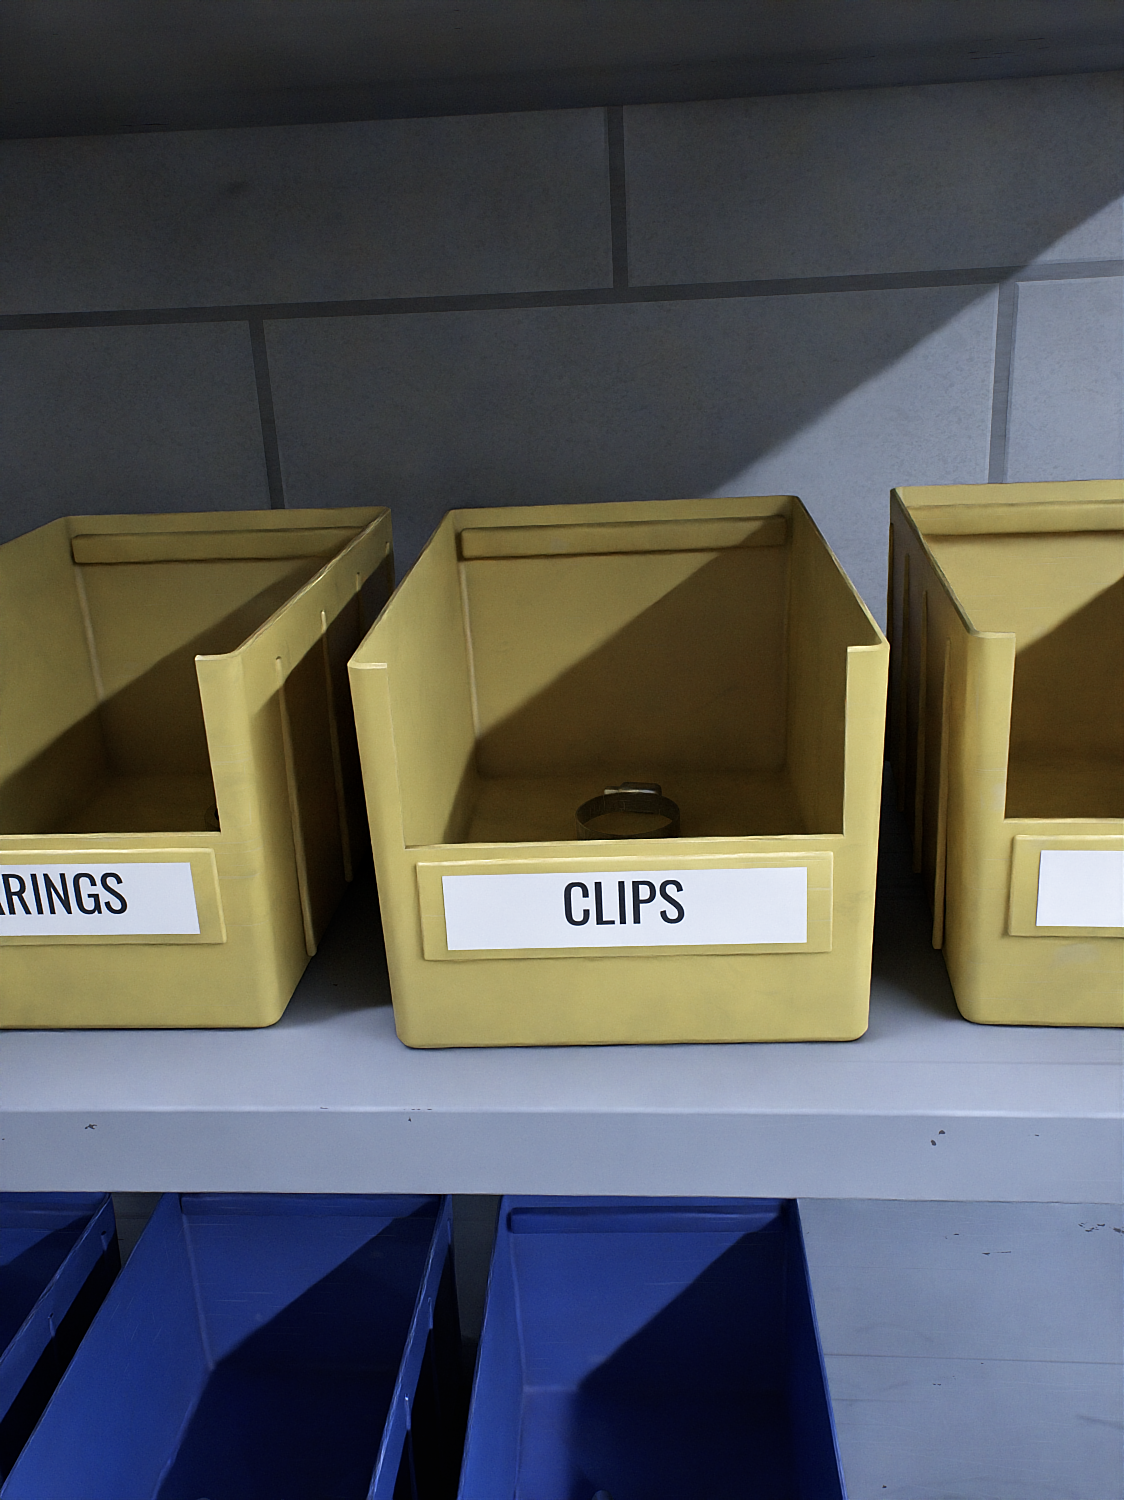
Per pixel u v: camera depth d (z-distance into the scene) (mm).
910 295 755
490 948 424
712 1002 429
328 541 629
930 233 744
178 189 768
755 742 640
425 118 746
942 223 742
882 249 749
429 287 774
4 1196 761
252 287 782
